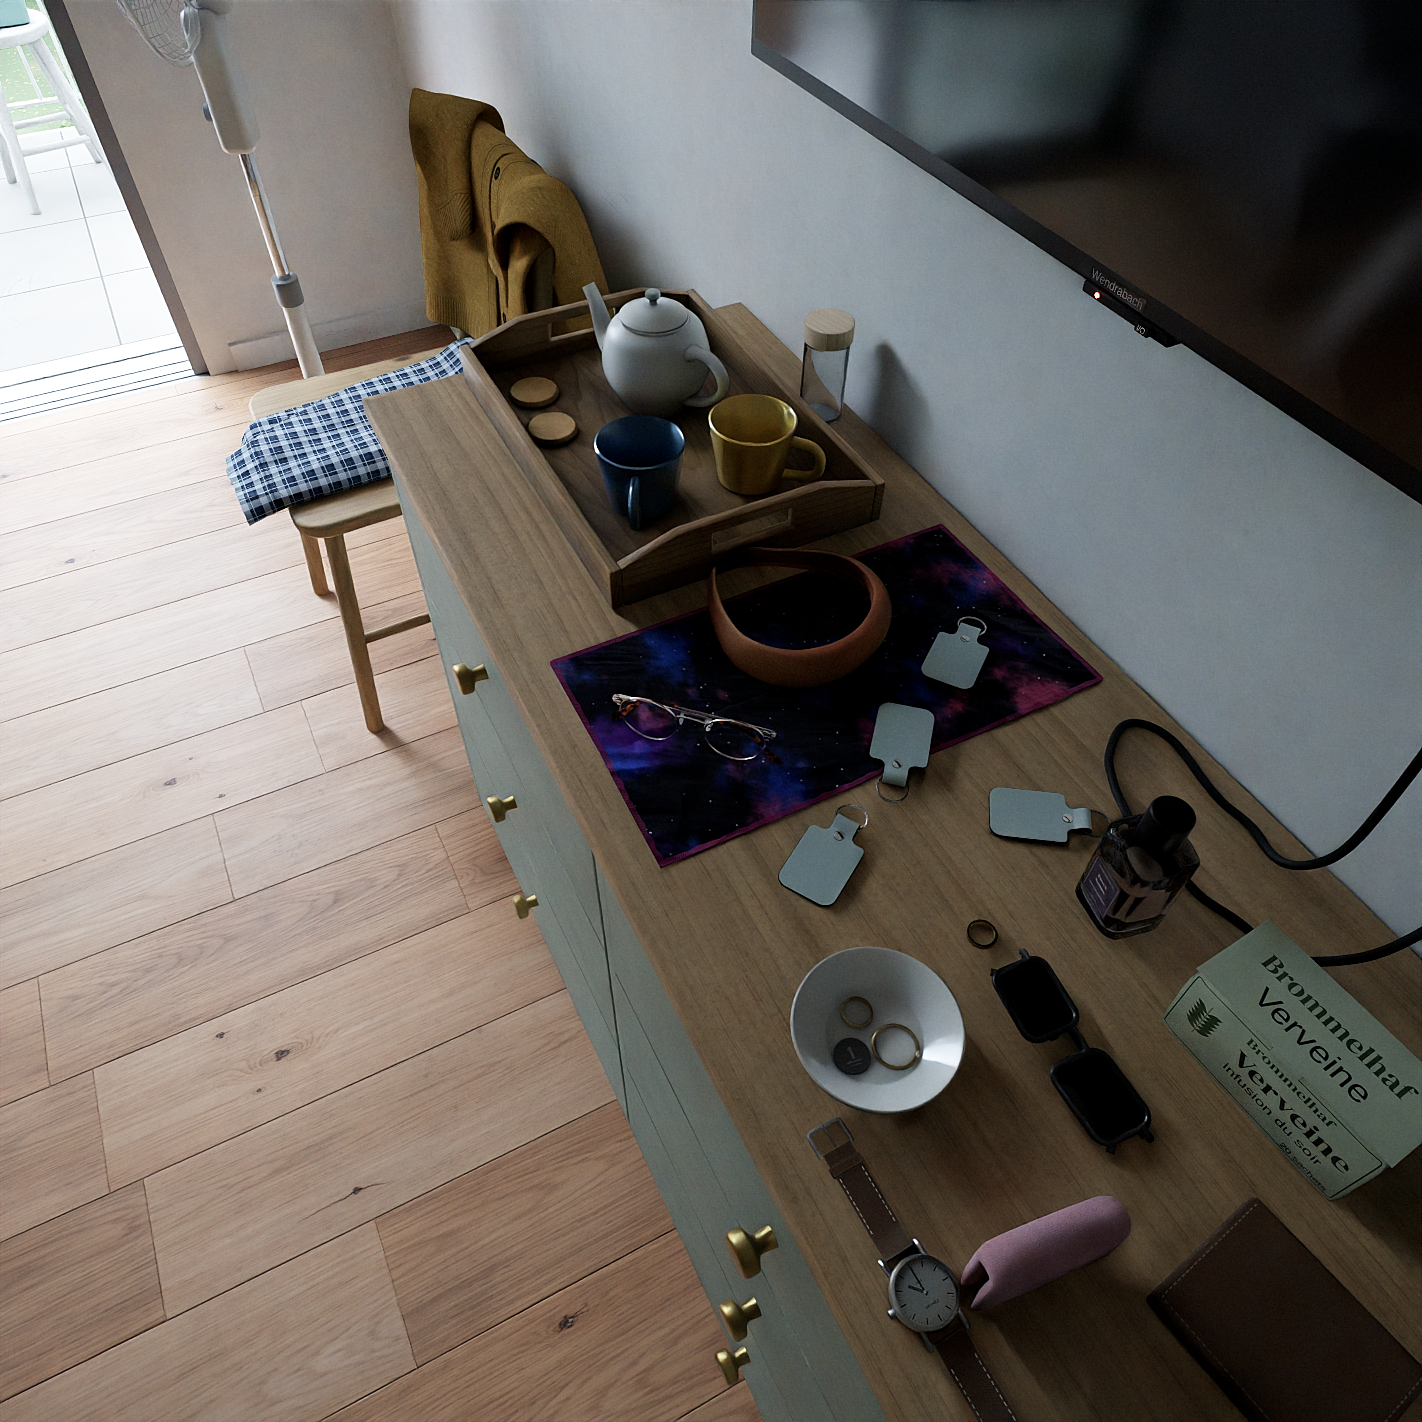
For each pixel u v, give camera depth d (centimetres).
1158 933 72.3
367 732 188.8
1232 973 62.6
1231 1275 57.3
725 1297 106.7
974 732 83.6
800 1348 78.1
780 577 95.3
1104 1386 55.1
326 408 172.0
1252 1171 62.2
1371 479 63.2
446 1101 146.3
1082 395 82.2
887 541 98.6
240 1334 127.8
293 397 177.0
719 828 77.5
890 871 75.3
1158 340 64.6
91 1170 140.0
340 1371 125.4
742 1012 68.4
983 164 72.6
